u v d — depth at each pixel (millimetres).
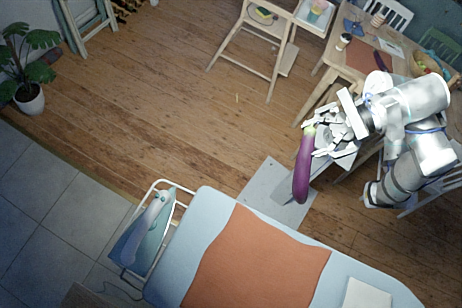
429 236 2043
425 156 635
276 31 1916
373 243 1898
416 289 1781
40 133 1717
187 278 729
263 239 834
